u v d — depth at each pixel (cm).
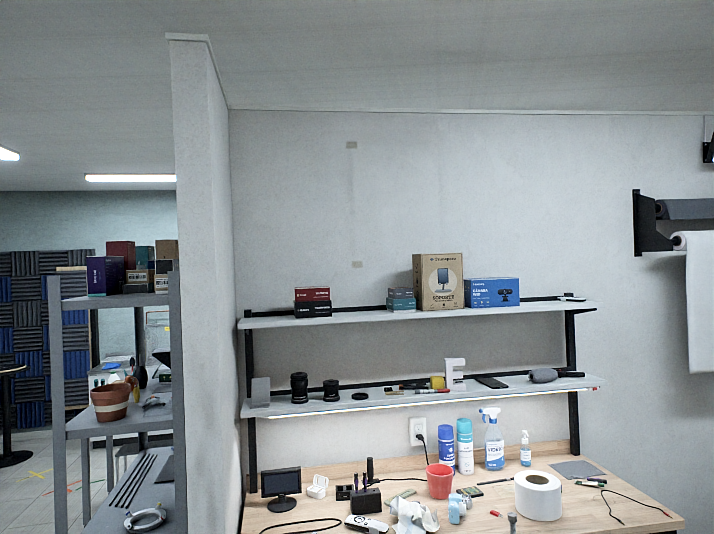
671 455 230.8
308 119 200.9
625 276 226.7
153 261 207.7
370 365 205.6
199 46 135.9
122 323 538.8
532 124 218.5
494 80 242.6
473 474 199.4
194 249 135.6
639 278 228.0
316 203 201.5
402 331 208.0
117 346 537.9
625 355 226.7
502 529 159.5
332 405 176.6
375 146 205.9
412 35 190.3
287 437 199.5
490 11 174.5
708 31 200.2
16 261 519.0
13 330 517.1
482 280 192.3
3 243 518.6
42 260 520.7
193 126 135.6
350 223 204.0
